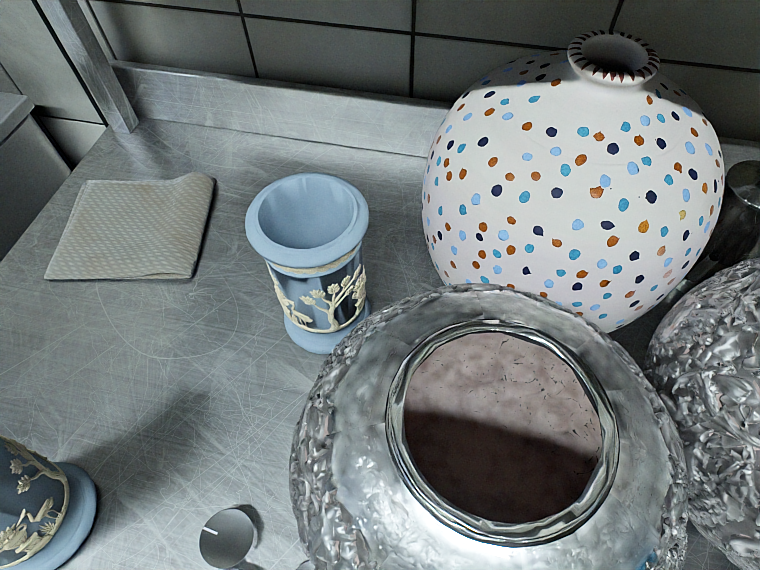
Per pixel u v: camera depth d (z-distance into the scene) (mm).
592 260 358
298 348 515
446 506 243
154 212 612
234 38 611
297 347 516
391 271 565
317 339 501
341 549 263
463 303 319
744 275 358
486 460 445
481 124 386
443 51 565
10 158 708
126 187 636
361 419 278
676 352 356
